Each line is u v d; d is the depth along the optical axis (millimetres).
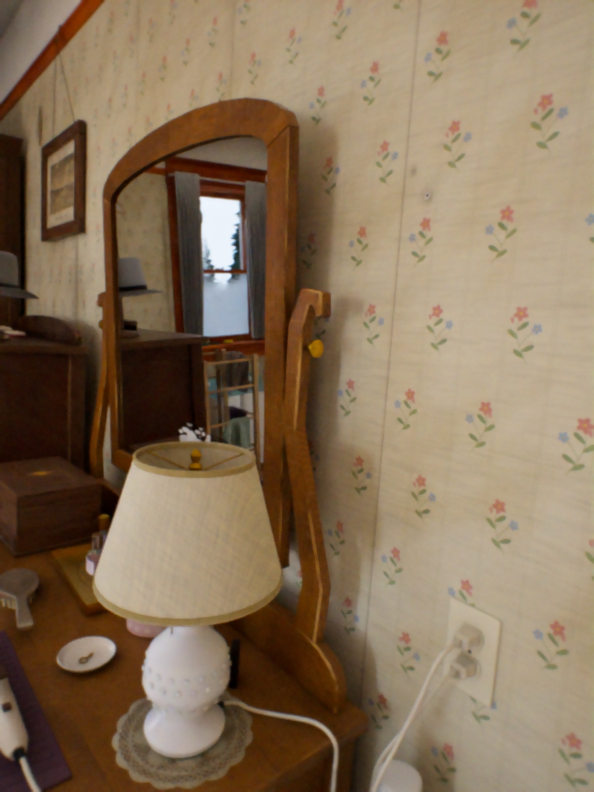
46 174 1937
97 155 1596
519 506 612
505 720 634
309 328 769
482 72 631
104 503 1391
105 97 1533
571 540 569
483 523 648
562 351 570
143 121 1345
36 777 602
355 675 826
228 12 1037
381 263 759
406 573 742
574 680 571
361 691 817
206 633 664
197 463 641
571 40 553
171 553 560
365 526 800
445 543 691
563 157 563
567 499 571
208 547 567
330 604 865
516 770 626
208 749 657
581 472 559
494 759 647
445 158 673
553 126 570
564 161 562
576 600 567
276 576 635
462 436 667
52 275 1988
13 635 865
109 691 751
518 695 621
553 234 573
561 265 568
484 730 656
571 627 572
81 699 732
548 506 587
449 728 696
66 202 1783
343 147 810
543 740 599
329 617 868
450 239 671
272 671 816
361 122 780
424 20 691
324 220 847
